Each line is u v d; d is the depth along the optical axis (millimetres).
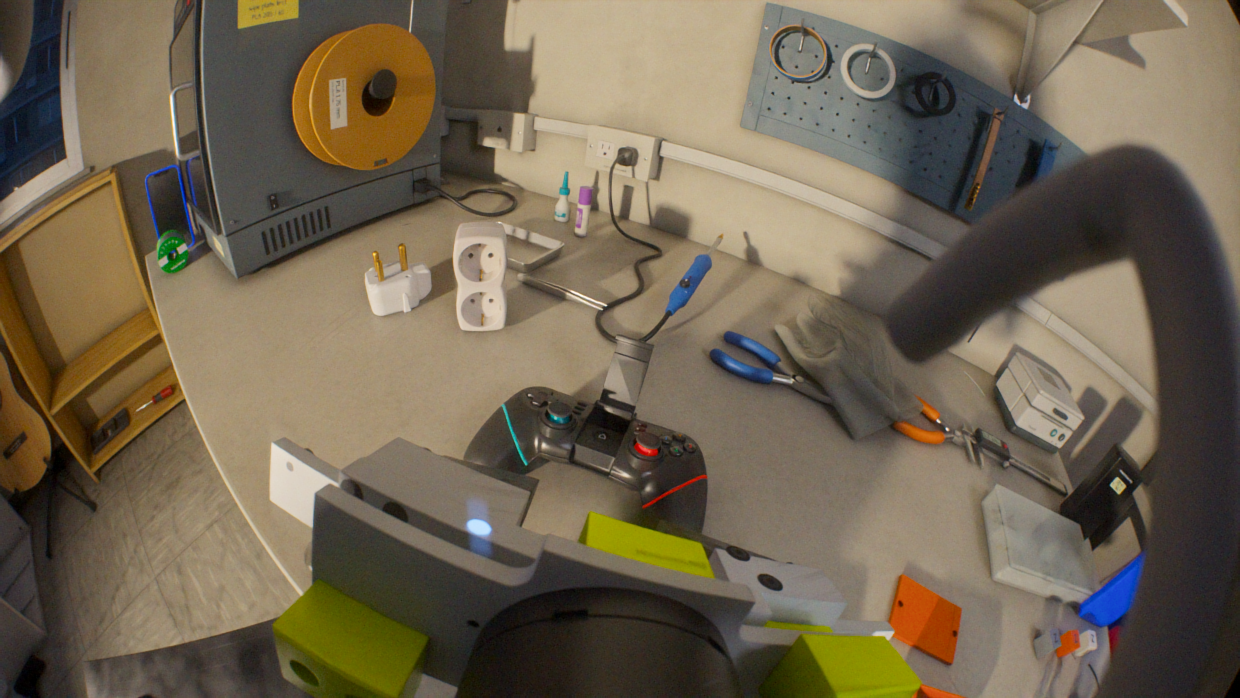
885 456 327
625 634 54
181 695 85
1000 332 467
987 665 149
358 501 70
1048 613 166
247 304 366
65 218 393
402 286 383
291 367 306
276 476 86
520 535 84
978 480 307
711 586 70
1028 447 357
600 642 52
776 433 338
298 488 86
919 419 379
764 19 432
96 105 362
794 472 304
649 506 241
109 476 600
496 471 139
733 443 323
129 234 606
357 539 66
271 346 322
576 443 254
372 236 541
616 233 653
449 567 66
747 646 69
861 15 371
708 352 421
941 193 429
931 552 240
